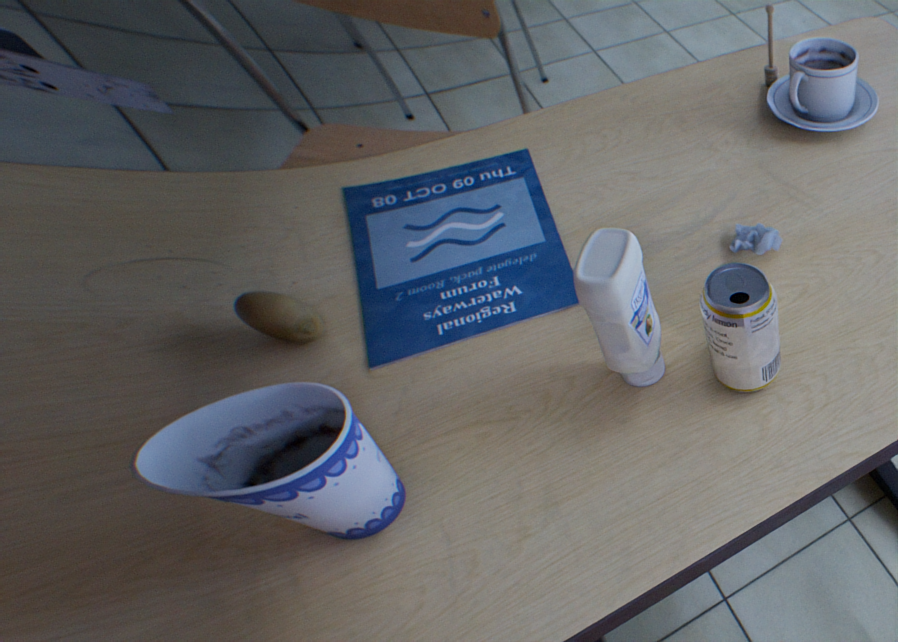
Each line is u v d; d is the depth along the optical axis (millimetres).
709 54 2410
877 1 2750
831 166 830
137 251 667
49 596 491
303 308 597
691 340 651
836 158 840
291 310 589
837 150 850
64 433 557
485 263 691
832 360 648
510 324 645
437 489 541
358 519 490
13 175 703
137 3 2179
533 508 537
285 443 487
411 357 617
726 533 535
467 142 816
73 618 482
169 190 718
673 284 694
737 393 617
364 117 2057
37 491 531
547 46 2387
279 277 665
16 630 481
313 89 2104
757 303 531
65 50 2011
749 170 815
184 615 480
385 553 507
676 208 765
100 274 647
